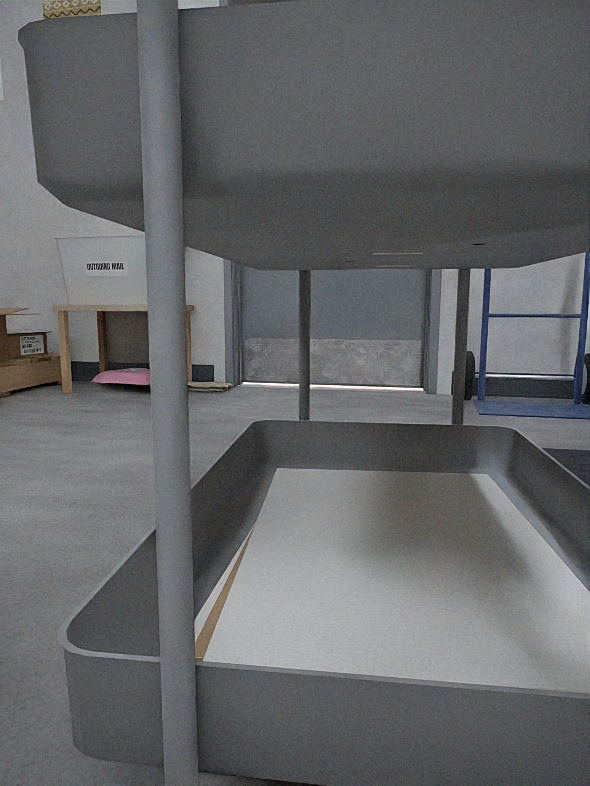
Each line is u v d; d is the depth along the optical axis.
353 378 2.612
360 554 0.540
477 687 0.274
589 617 0.431
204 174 0.259
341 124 0.245
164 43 0.231
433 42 0.235
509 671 0.368
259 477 0.842
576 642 0.399
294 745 0.294
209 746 0.301
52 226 2.778
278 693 0.289
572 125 0.234
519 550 0.549
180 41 0.248
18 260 2.850
